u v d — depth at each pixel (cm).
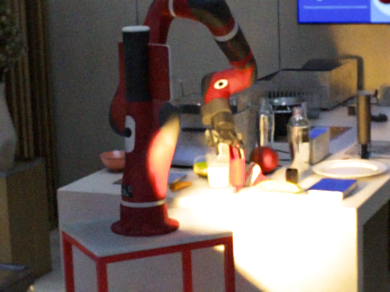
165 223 330.9
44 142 693.6
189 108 426.8
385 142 454.2
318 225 364.4
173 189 391.1
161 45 319.6
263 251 374.1
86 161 700.0
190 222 340.1
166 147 327.4
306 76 551.8
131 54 322.7
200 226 335.0
